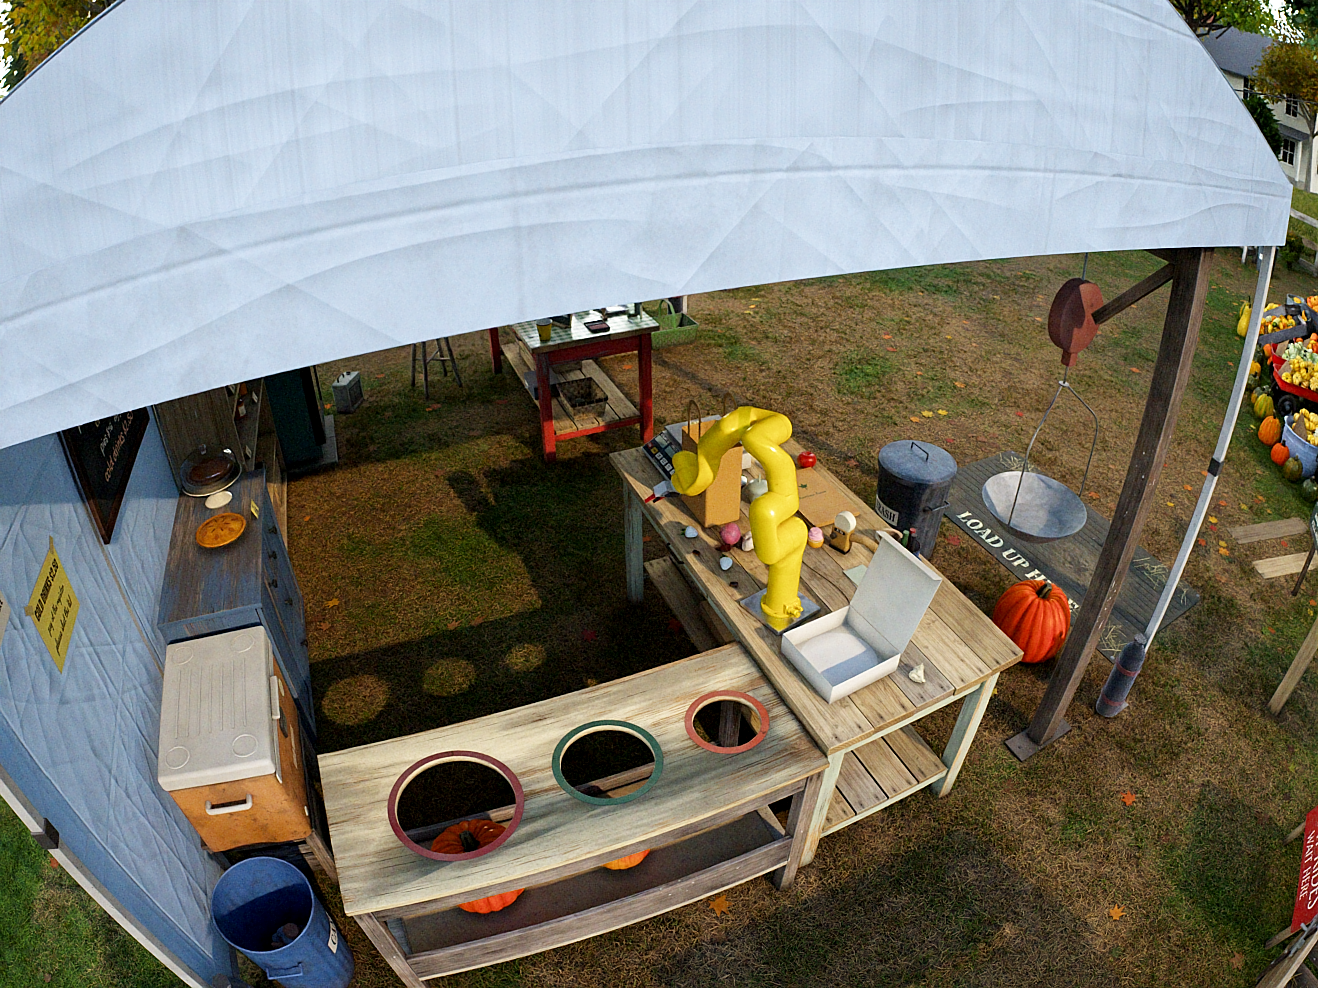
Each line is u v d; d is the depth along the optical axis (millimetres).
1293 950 1048
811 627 2270
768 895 2271
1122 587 3453
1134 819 2285
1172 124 1290
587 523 4137
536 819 1811
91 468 1960
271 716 2056
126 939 1873
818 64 966
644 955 2093
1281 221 1680
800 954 2057
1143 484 2058
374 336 925
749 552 2667
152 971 1801
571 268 984
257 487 3006
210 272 801
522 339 4374
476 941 1815
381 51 763
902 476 3503
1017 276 7804
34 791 1141
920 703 2037
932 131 1084
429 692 3105
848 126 1029
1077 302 2169
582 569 3813
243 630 2305
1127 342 6269
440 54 791
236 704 2026
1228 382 5587
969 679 2095
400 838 1738
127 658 2002
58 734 1361
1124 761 2528
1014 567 3669
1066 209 1270
